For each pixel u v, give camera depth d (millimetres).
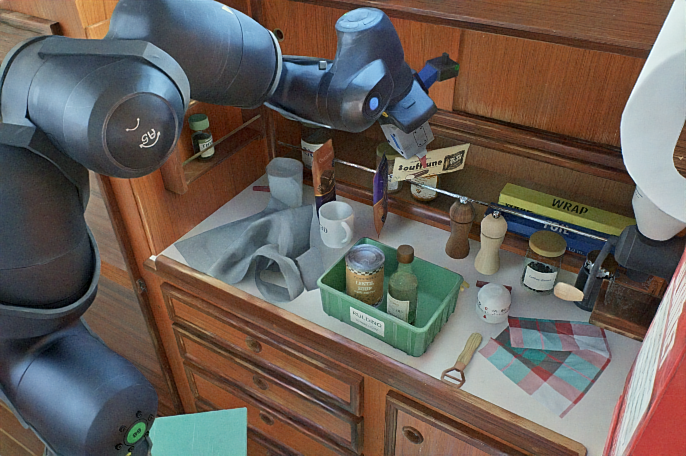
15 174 485
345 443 1207
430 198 1387
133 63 495
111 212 1249
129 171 500
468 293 1160
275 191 1465
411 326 979
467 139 1149
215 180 1369
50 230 516
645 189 297
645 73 276
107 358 619
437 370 1006
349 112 796
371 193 1375
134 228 1274
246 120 1381
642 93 273
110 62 494
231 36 588
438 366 1013
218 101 634
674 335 411
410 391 979
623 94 984
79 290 566
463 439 972
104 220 1312
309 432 1274
